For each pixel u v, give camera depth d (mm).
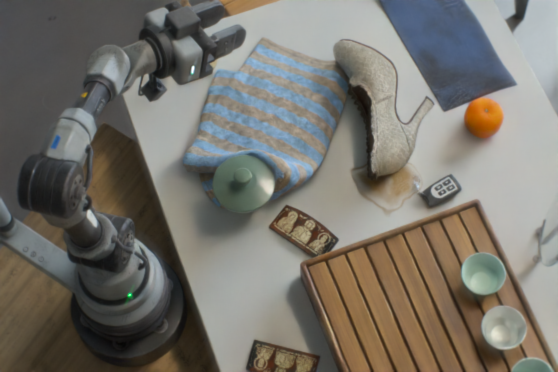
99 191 1885
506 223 1736
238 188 1691
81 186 1304
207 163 1752
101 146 1923
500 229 1732
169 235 1845
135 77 1432
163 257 1828
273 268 1716
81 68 2767
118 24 2822
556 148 1791
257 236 1740
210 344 1668
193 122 1833
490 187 1764
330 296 1644
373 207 1756
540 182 1765
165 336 1720
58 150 1286
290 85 1818
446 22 1902
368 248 1675
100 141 1927
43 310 1793
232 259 1725
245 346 1662
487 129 1771
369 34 1898
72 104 2722
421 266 1660
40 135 2687
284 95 1809
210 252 1731
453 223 1689
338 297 1643
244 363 1651
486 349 1599
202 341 1763
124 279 1568
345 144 1806
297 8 1926
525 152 1790
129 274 1569
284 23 1913
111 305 1611
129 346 1715
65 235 1474
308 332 1669
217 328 1676
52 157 1282
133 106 1850
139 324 1651
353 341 1612
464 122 1817
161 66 1451
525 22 2787
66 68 2769
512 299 1632
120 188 1886
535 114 1820
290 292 1698
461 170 1779
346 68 1811
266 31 1907
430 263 1661
